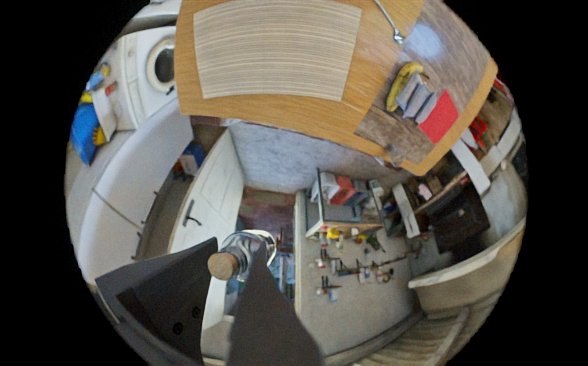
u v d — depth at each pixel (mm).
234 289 2610
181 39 121
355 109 322
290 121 362
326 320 1182
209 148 1579
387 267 1841
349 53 201
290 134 1473
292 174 2034
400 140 386
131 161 421
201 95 269
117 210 311
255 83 267
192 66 196
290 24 153
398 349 520
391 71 214
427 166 479
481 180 606
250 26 148
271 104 318
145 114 409
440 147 376
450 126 280
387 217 2444
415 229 1629
